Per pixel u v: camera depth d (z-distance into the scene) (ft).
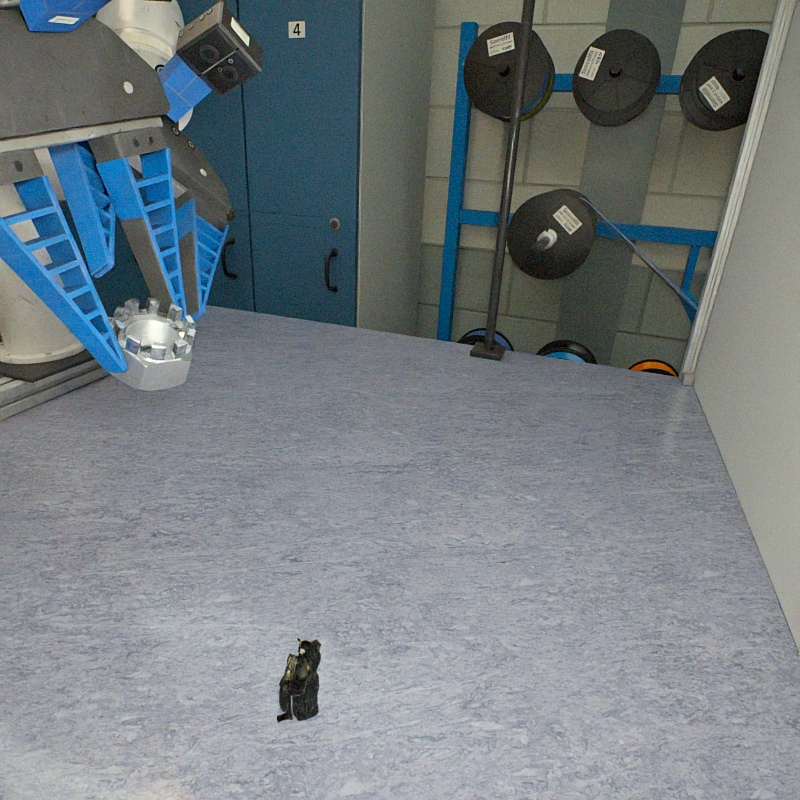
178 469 2.033
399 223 4.986
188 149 1.332
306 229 4.303
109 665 1.248
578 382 3.057
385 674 1.267
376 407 2.623
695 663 1.331
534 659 1.324
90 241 0.978
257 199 4.357
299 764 1.066
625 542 1.760
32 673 1.215
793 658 1.354
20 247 0.784
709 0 4.182
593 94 3.964
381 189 4.455
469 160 5.271
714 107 3.739
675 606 1.507
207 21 1.144
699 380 2.965
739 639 1.406
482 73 4.177
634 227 4.789
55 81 0.802
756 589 1.582
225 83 1.252
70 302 0.863
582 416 2.641
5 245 0.789
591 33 4.540
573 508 1.924
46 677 1.208
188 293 1.169
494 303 3.267
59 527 1.690
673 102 4.517
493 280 3.220
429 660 1.309
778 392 1.833
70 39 0.821
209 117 4.239
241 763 1.061
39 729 1.097
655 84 4.072
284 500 1.886
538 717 1.183
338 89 3.810
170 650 1.296
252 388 2.761
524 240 4.191
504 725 1.162
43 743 1.072
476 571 1.604
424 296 5.958
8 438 2.178
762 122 2.579
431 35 4.854
